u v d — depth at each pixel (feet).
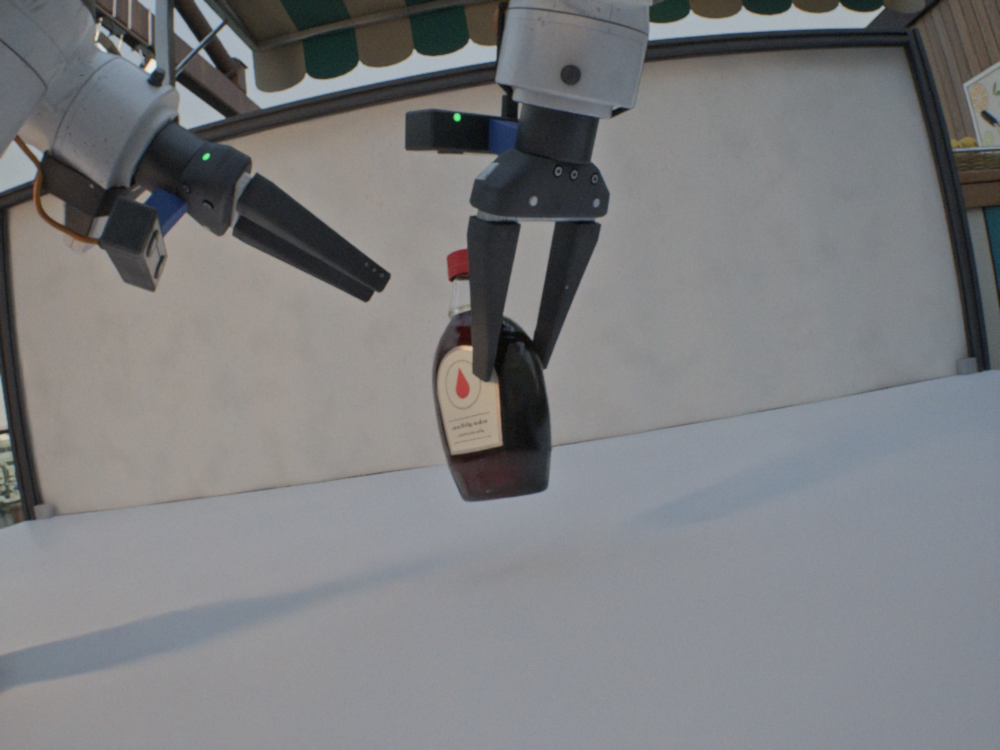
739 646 1.001
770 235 3.609
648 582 1.371
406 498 2.805
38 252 3.738
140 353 3.726
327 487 3.454
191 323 3.707
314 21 7.153
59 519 3.579
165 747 0.895
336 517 2.611
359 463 3.728
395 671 1.124
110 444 3.736
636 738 0.801
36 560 2.426
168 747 0.895
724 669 0.937
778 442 2.640
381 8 7.163
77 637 1.438
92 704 1.053
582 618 1.242
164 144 1.292
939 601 0.968
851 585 1.129
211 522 2.874
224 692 1.094
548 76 1.193
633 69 1.230
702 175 3.599
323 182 3.677
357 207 3.675
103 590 1.874
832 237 3.591
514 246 1.371
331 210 3.683
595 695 0.937
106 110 1.186
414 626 1.332
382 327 3.686
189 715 1.006
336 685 1.091
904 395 3.209
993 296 3.877
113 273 3.711
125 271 1.345
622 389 3.643
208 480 3.731
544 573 1.551
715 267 3.611
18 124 1.014
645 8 1.196
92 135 1.190
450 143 1.385
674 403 3.657
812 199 3.581
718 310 3.617
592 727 0.849
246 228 1.494
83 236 1.331
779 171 3.588
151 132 1.260
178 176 1.312
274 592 1.693
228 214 1.437
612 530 1.820
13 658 1.294
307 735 0.920
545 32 1.167
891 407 2.932
